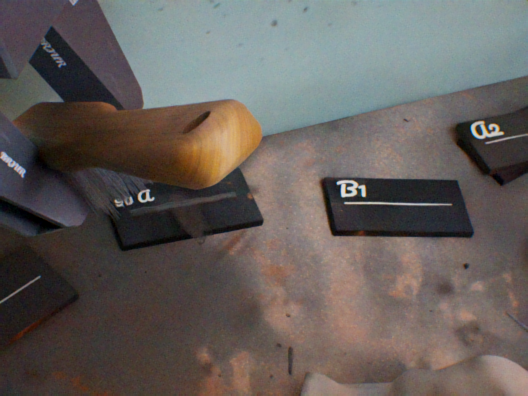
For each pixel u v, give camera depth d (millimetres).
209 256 834
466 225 883
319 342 793
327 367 779
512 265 871
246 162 910
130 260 821
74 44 416
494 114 996
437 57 993
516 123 967
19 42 302
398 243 870
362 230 864
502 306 840
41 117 436
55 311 775
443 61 1002
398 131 962
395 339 804
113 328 777
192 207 856
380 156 937
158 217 844
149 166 271
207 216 852
